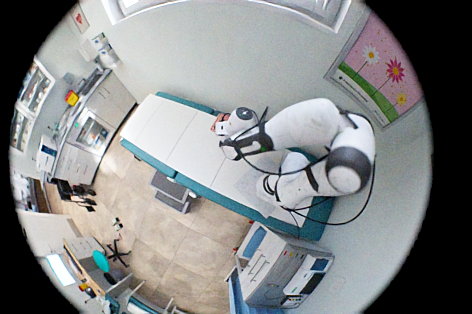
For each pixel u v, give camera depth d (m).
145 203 1.449
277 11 0.222
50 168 0.612
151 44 0.584
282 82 0.551
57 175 0.723
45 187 1.378
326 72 0.354
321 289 0.335
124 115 1.693
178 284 1.114
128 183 1.520
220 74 0.700
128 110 1.726
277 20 0.263
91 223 1.301
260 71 0.557
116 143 1.696
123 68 0.963
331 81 0.366
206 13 0.324
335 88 0.387
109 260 1.127
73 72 0.683
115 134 1.708
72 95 0.798
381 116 0.270
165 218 1.401
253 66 0.546
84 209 1.362
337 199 0.775
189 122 0.960
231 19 0.331
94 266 0.807
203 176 0.847
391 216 0.187
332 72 0.326
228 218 1.403
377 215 0.306
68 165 0.914
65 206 1.322
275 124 0.301
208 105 1.105
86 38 0.411
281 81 0.549
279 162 0.864
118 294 0.664
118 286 0.701
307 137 0.237
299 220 0.744
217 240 1.328
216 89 0.855
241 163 0.867
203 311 0.932
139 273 1.123
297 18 0.212
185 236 1.341
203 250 1.290
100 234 1.262
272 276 0.477
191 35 0.472
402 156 0.204
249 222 1.283
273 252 0.603
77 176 1.108
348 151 0.143
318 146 0.835
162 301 0.963
